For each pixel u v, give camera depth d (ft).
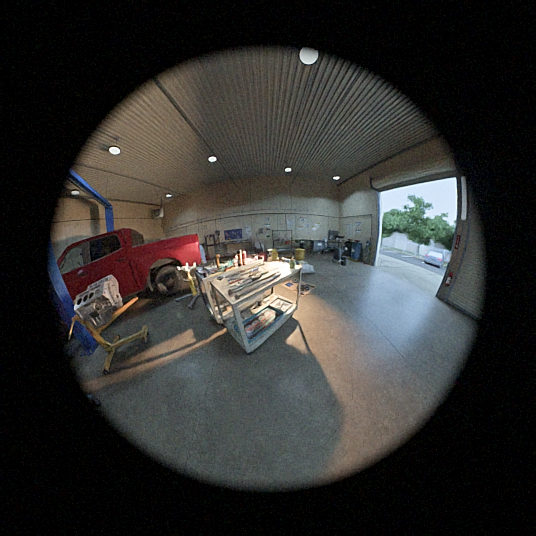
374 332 2.923
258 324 3.833
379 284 6.668
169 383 1.402
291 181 17.065
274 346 3.570
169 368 1.909
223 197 18.022
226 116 3.219
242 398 1.647
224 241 21.209
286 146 8.271
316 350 3.122
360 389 1.203
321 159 9.882
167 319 4.340
